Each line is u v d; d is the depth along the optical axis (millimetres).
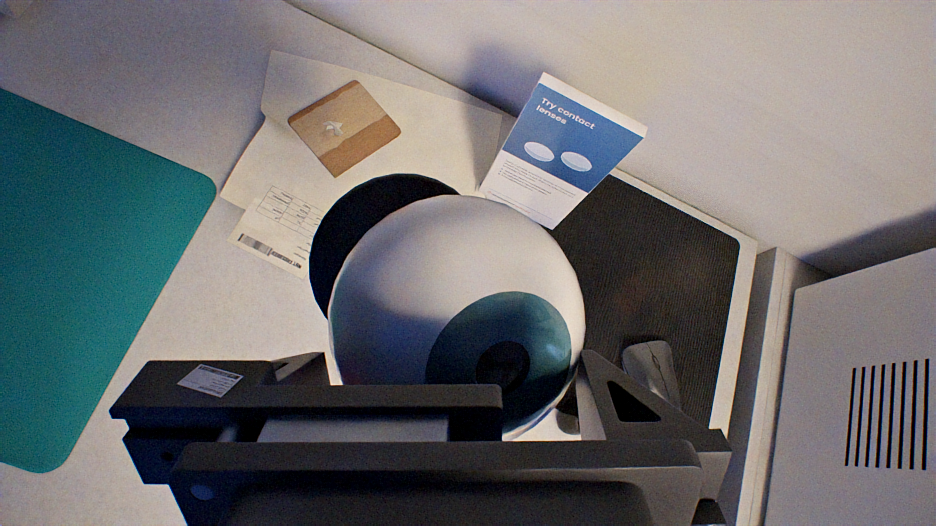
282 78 594
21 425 437
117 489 447
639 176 722
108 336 474
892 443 519
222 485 104
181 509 108
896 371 546
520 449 107
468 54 624
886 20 428
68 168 502
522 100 665
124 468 453
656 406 152
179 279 507
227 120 563
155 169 525
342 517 98
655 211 693
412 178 245
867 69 473
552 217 612
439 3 570
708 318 672
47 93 517
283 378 138
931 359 517
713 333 668
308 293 539
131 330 481
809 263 769
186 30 577
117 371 471
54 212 488
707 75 538
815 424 611
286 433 114
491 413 119
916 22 421
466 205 170
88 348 467
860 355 594
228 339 506
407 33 626
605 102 620
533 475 104
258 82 585
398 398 119
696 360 650
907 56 449
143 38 560
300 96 595
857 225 662
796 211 678
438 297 149
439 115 641
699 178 685
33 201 485
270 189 555
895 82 474
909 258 585
